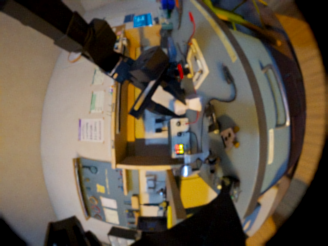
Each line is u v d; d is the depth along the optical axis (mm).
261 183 65
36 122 899
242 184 100
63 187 722
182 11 343
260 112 100
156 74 126
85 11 1680
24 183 407
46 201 583
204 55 273
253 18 335
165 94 860
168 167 470
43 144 893
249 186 81
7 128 420
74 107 947
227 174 159
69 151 831
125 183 622
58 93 1041
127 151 732
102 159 780
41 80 995
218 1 651
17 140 539
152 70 121
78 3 1325
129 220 569
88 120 887
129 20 1228
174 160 558
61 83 1077
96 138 833
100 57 157
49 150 860
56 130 912
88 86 986
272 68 94
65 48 97
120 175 713
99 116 883
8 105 463
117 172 722
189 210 191
